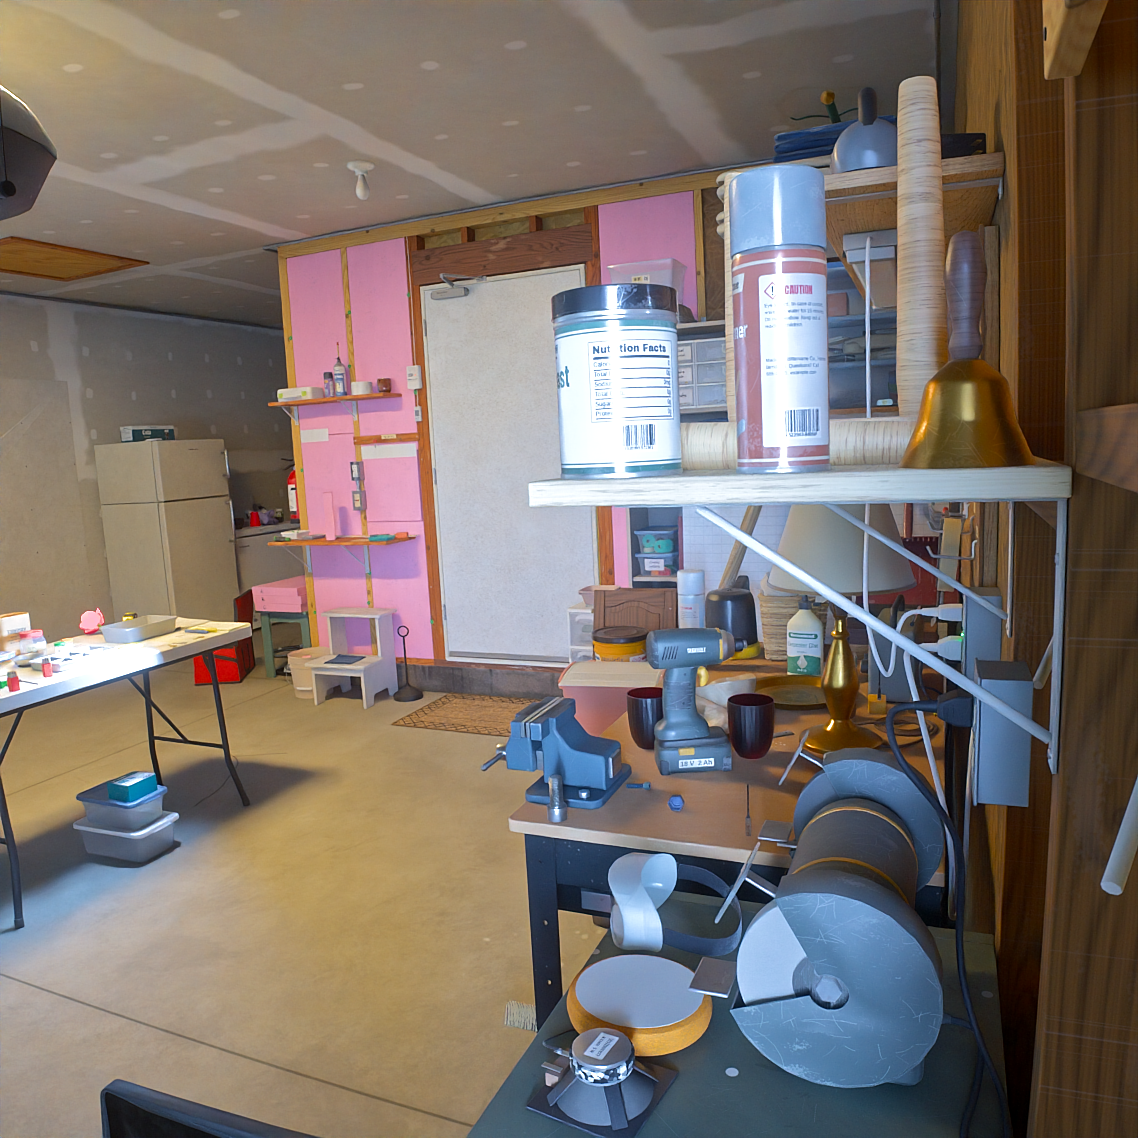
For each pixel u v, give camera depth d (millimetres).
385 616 5036
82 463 6349
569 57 2791
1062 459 876
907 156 698
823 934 675
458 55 2732
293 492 5350
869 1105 750
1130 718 530
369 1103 1859
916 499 549
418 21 2489
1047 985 573
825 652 2203
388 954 2441
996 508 1156
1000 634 1085
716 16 2546
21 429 5887
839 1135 718
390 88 2957
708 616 2211
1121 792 538
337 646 5154
